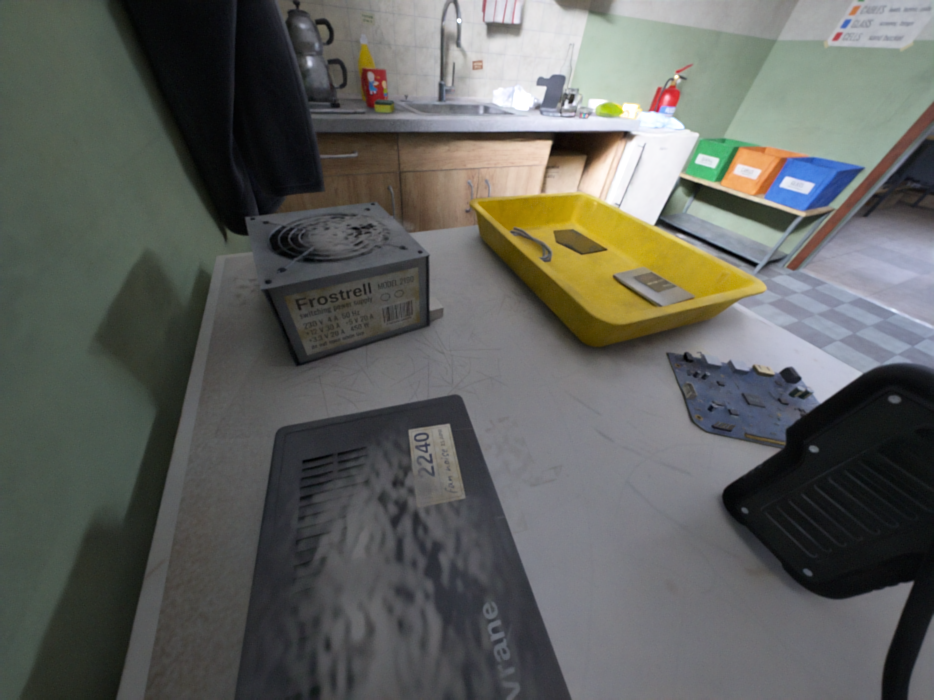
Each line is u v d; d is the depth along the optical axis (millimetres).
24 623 131
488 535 162
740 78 2329
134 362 240
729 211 2737
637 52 1904
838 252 2779
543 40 1658
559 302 345
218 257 423
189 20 372
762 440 256
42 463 155
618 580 182
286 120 488
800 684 155
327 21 1119
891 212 3795
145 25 380
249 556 180
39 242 186
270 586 142
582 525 203
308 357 287
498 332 342
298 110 492
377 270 265
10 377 151
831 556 163
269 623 133
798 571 177
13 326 159
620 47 1845
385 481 179
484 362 307
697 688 152
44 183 201
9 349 154
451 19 1456
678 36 1940
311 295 249
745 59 2240
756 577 188
